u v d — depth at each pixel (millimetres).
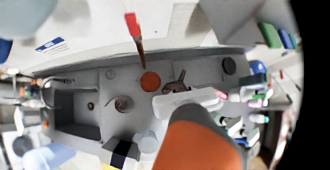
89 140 528
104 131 527
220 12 111
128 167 315
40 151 755
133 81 568
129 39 326
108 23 238
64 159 1007
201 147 66
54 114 635
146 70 569
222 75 443
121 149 387
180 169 53
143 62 443
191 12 212
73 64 532
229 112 391
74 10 173
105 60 513
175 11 217
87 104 867
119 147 402
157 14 213
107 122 538
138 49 313
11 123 933
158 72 552
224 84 443
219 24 124
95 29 255
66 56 445
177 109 175
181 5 194
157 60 562
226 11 95
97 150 500
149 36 313
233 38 109
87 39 300
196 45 407
